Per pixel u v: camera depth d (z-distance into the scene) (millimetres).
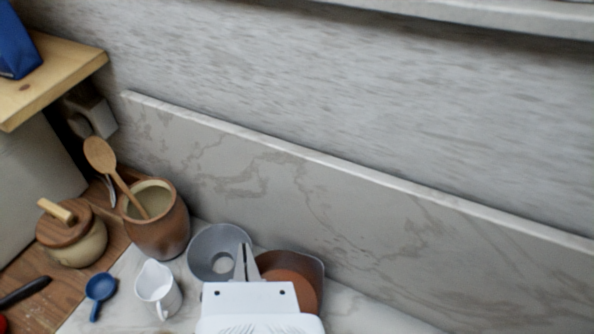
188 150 695
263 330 251
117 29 601
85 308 754
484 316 580
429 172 476
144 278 717
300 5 411
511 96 363
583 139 357
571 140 363
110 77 709
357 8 381
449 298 594
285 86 501
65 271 816
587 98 333
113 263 822
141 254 831
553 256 436
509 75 351
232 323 254
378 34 388
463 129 412
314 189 580
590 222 412
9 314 759
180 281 779
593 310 462
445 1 319
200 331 250
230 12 465
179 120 642
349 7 384
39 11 681
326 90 471
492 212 452
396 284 645
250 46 485
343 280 731
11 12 558
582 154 367
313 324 258
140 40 590
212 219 848
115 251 841
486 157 421
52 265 829
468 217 461
